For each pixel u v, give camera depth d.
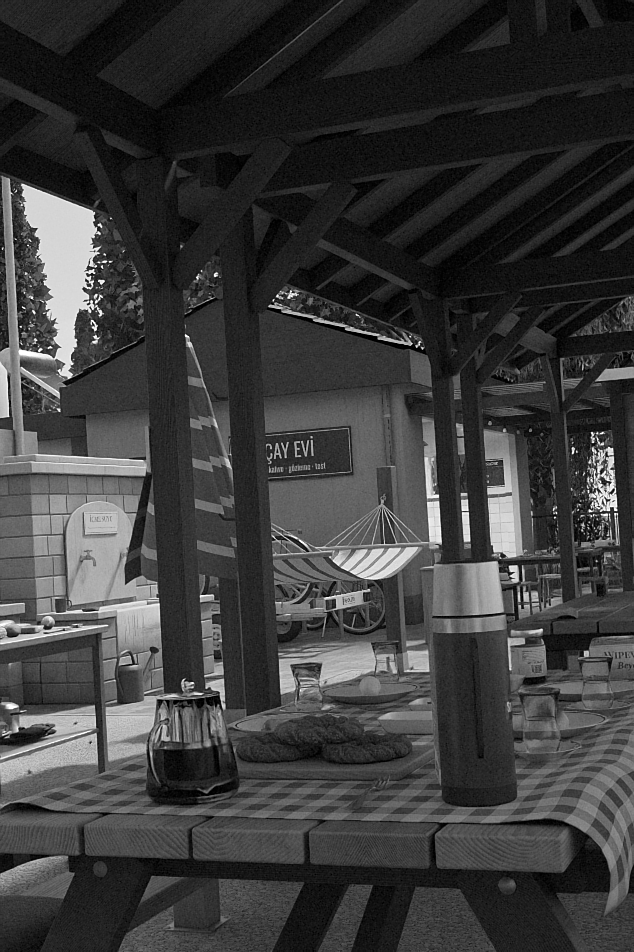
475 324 7.171
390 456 14.787
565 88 3.472
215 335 15.420
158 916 3.925
